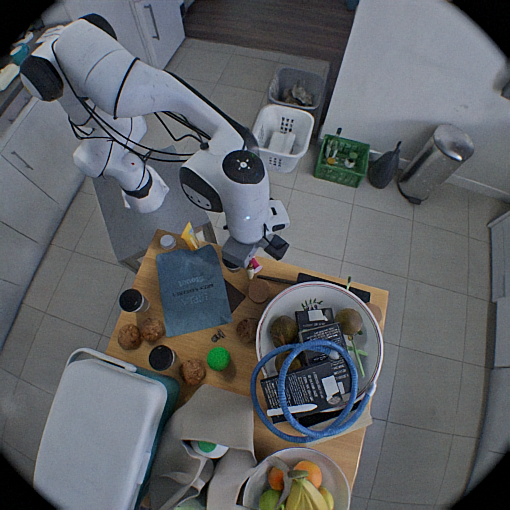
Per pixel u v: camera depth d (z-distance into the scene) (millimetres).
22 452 1426
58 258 1855
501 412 1338
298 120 2011
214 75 2447
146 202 1063
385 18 1201
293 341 755
